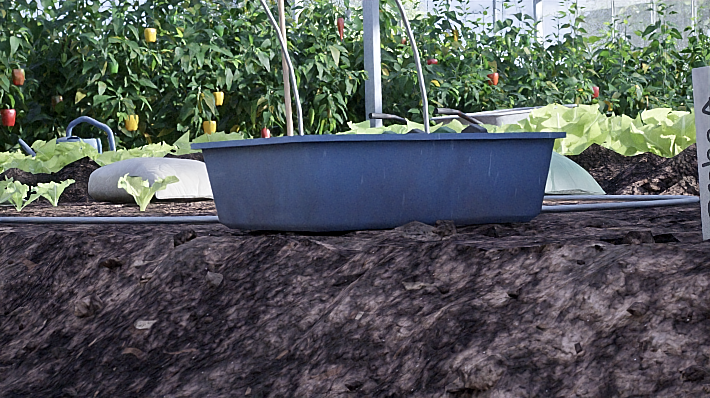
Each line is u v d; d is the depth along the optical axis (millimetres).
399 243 839
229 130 10118
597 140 2801
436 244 802
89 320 984
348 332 782
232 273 914
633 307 643
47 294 1063
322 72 9907
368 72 10311
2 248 1201
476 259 772
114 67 9138
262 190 991
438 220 895
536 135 1013
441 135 972
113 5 9033
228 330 866
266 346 828
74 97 9744
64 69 9590
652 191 1987
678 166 2026
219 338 865
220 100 9576
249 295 882
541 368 664
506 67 13235
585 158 2399
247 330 854
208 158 1048
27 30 8794
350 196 950
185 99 9420
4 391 949
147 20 10039
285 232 987
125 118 8919
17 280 1115
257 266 903
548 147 1028
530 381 661
